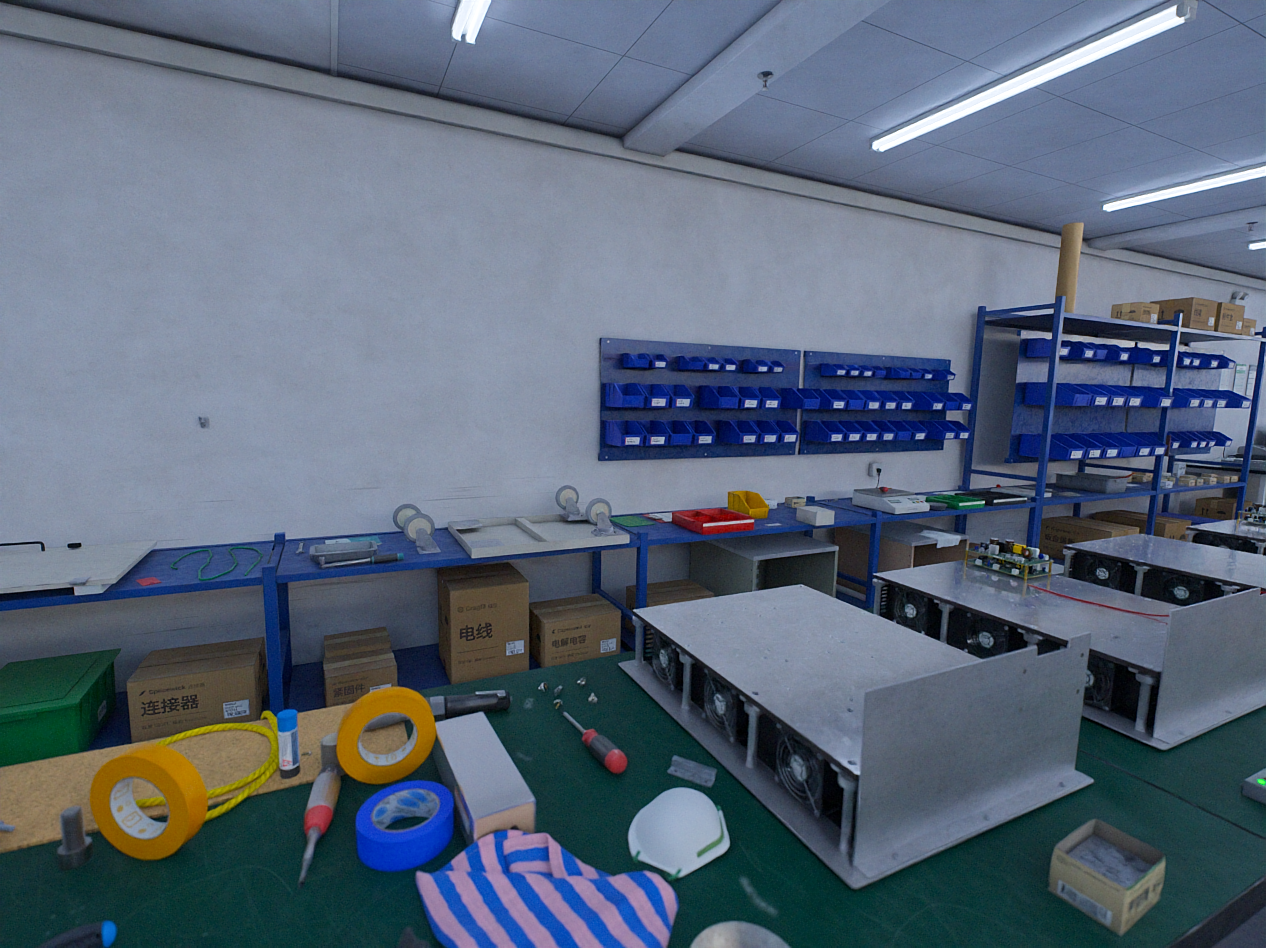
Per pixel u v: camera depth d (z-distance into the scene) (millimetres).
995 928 666
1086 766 966
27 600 1899
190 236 2464
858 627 1195
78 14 2213
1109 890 666
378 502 2898
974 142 3153
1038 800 861
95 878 708
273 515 2715
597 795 873
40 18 2170
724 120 2960
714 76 2433
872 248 4035
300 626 2818
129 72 2322
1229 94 2615
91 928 604
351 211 2700
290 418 2697
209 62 2390
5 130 2195
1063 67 2359
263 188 2550
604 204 3200
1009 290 4684
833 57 2393
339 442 2794
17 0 2139
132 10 2183
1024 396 4350
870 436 3910
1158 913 690
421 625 3058
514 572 2829
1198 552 1861
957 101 2697
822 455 4069
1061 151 3244
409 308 2852
